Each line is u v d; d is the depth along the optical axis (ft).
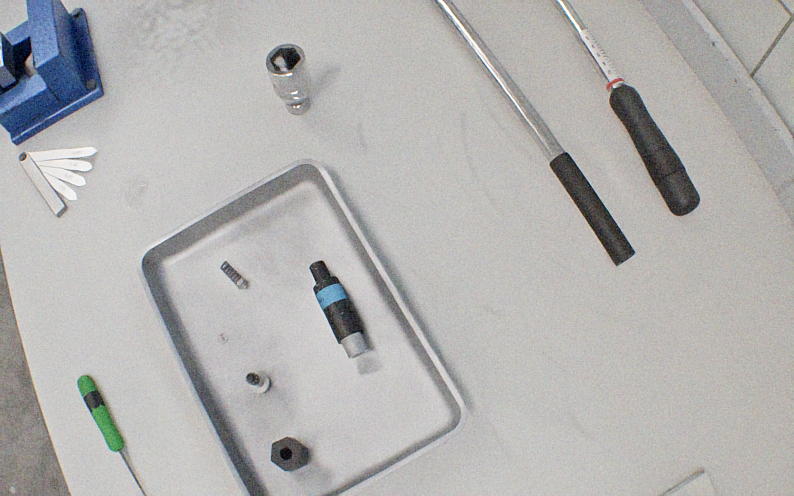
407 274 1.880
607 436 1.737
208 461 1.713
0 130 2.048
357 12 2.168
